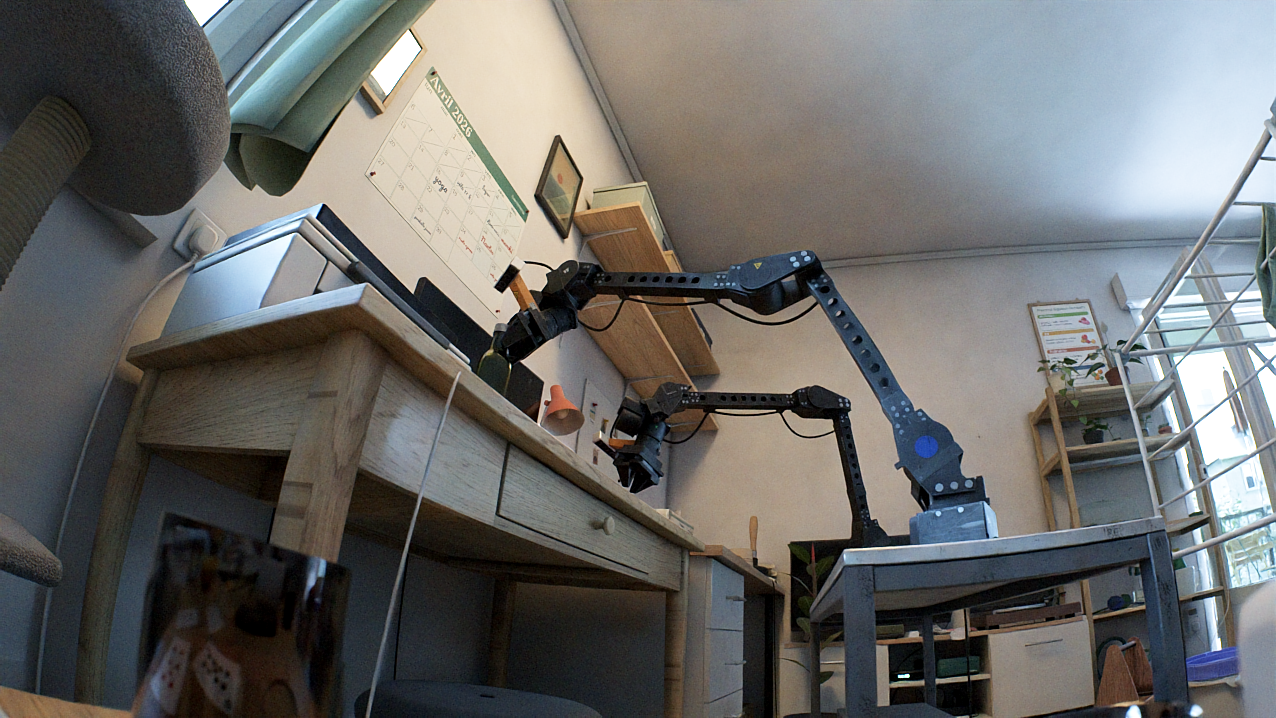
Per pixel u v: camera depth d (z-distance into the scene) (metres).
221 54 0.647
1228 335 1.961
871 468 2.741
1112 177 2.585
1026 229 3.030
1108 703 1.439
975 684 2.041
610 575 1.007
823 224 3.089
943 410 2.809
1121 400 2.438
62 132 0.212
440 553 1.048
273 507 0.718
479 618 1.243
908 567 0.464
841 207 2.962
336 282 0.538
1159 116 2.171
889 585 0.458
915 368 2.957
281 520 0.318
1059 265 3.082
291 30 0.736
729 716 1.320
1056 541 0.455
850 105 2.359
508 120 1.579
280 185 0.664
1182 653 0.378
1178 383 2.237
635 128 2.493
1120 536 0.446
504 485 0.594
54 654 0.270
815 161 2.674
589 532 0.793
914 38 2.022
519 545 0.819
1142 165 2.474
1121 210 2.802
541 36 1.777
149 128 0.265
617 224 2.058
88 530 0.375
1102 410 2.547
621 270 2.313
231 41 0.663
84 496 0.379
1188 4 1.610
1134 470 2.415
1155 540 0.438
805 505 2.716
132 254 0.480
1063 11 1.798
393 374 0.440
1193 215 2.750
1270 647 0.071
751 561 1.976
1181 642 0.384
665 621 1.171
